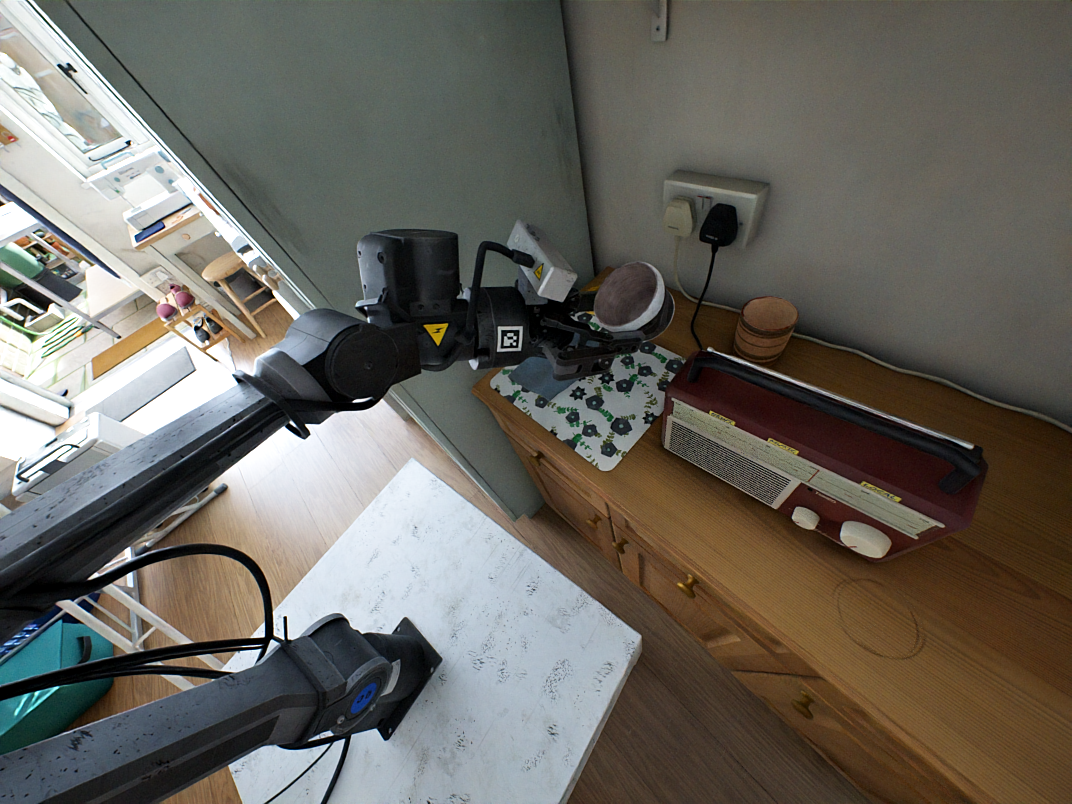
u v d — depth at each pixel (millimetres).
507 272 701
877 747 448
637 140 605
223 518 1683
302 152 409
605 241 819
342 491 1616
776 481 411
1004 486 427
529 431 625
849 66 385
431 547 539
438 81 468
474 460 922
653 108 553
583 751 375
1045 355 429
